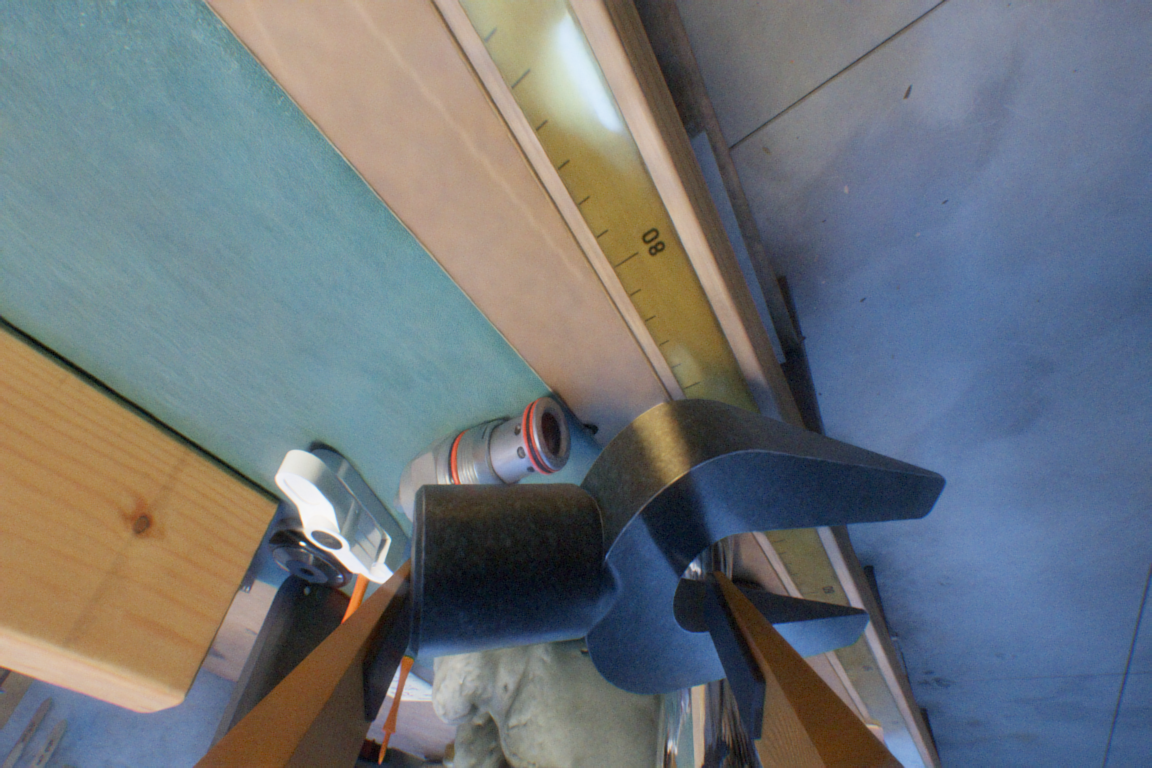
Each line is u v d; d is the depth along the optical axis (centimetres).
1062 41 78.4
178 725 263.8
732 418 10.6
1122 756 274.0
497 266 14.9
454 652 9.2
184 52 12.1
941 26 79.6
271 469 25.6
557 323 16.0
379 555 26.4
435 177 13.3
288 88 12.4
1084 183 91.1
